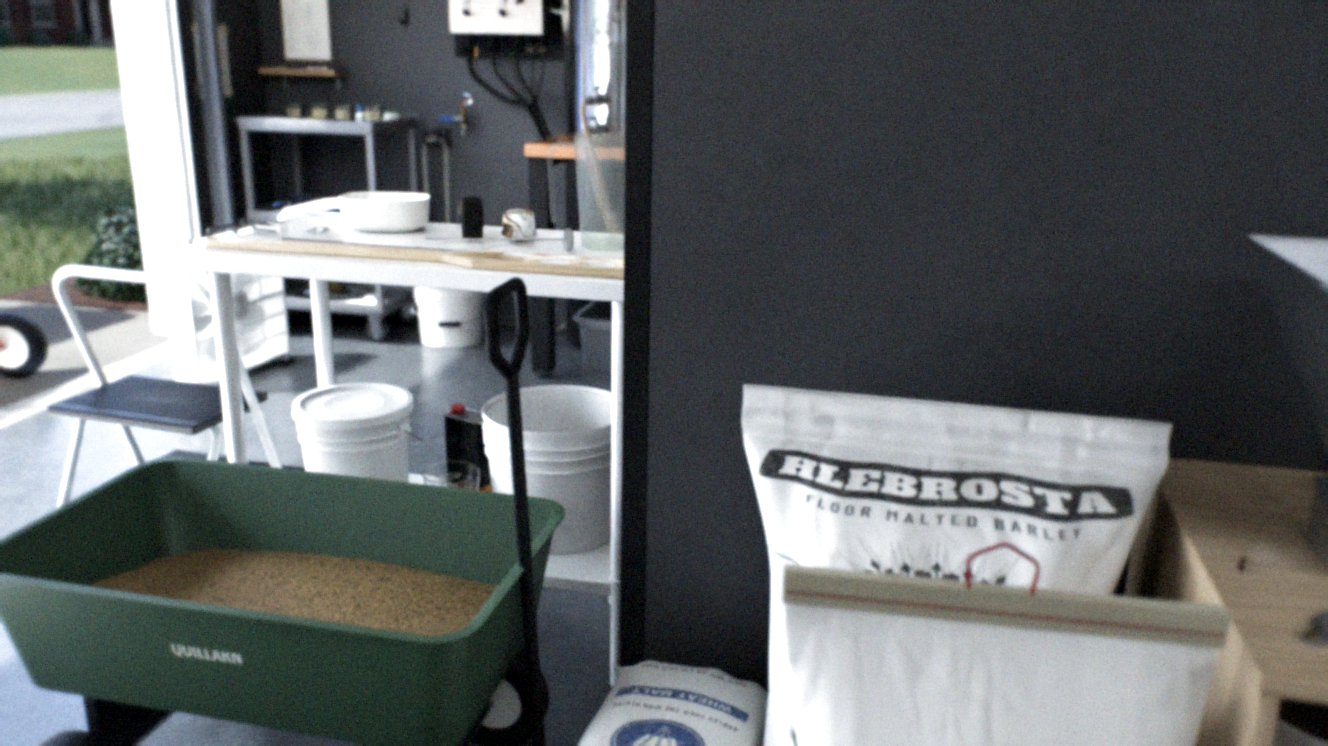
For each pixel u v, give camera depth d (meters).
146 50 4.254
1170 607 1.039
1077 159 1.425
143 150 4.384
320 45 4.727
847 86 1.463
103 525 1.885
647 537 1.728
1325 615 1.080
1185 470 1.458
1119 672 1.053
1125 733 1.033
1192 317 1.449
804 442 1.412
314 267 1.994
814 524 1.320
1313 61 1.332
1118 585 1.577
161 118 4.324
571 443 2.101
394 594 1.836
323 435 2.247
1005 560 1.257
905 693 1.071
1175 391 1.481
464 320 4.495
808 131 1.492
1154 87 1.380
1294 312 1.149
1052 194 1.444
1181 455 1.504
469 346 4.550
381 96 4.744
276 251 2.051
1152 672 1.052
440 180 4.794
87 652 1.622
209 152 4.505
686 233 1.571
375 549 1.956
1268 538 1.261
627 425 1.678
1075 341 1.492
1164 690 1.048
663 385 1.647
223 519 2.017
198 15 4.229
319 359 2.495
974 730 1.045
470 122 4.687
